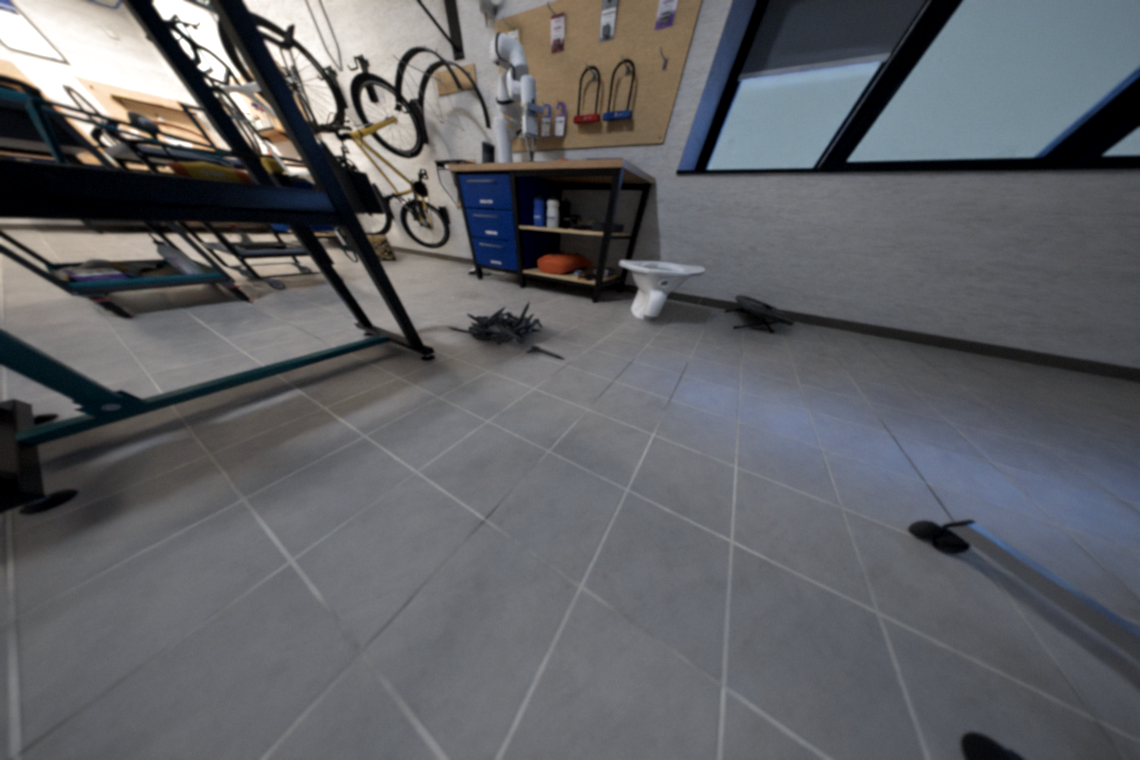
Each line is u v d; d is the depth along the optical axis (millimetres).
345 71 1954
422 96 1724
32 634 296
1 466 413
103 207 350
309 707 265
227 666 285
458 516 442
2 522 391
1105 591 404
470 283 1966
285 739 248
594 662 304
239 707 262
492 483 501
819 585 387
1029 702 299
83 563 355
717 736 265
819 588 384
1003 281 1125
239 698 267
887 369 1079
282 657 293
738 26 1148
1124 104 948
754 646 325
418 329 1134
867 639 338
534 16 1269
